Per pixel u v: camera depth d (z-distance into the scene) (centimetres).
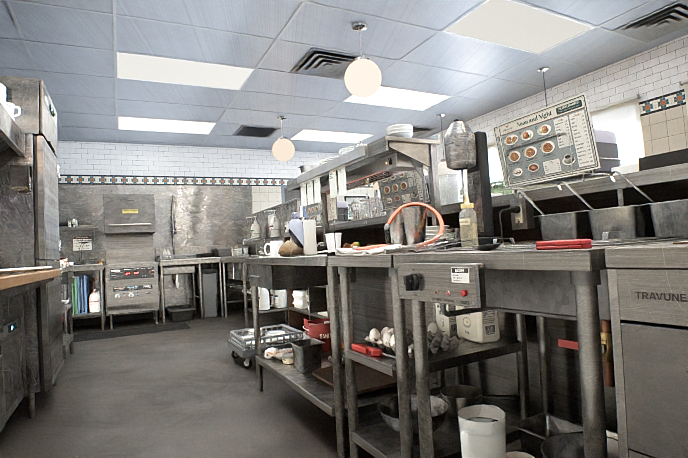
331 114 590.3
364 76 337.6
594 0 330.9
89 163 640.8
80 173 634.4
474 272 98.5
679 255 64.8
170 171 693.1
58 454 201.0
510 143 182.3
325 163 247.2
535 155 172.4
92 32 335.8
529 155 174.9
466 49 410.7
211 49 380.5
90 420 244.7
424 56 421.9
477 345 160.3
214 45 373.6
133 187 666.6
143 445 208.7
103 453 201.0
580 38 396.7
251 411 249.1
